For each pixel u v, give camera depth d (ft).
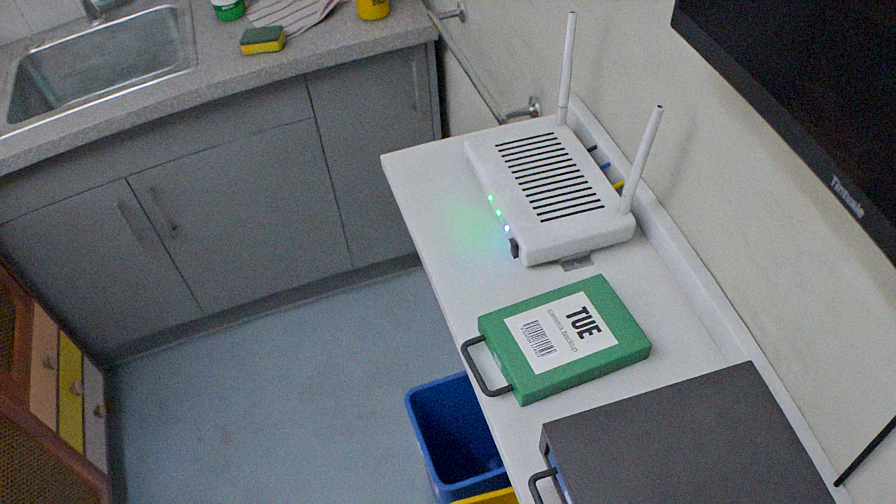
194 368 6.727
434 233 2.600
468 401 4.945
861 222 1.190
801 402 1.957
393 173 2.793
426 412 4.882
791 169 1.644
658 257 2.456
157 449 6.319
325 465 6.076
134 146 4.501
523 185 2.481
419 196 2.709
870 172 1.118
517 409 2.201
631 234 2.415
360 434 6.191
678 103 2.057
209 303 6.261
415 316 6.767
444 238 2.583
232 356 6.749
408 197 2.712
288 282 6.360
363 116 4.926
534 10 2.876
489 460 5.933
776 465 1.835
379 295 6.938
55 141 4.108
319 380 6.509
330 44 4.236
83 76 5.108
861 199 1.168
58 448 4.909
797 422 1.948
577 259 2.467
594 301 2.272
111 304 5.825
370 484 5.951
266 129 4.763
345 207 5.730
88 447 5.481
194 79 4.209
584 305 2.266
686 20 1.491
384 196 5.750
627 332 2.202
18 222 4.690
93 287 5.567
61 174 4.475
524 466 2.105
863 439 1.707
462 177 2.744
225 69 4.224
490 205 2.592
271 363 6.659
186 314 6.287
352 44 4.216
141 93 4.210
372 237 6.166
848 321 1.628
